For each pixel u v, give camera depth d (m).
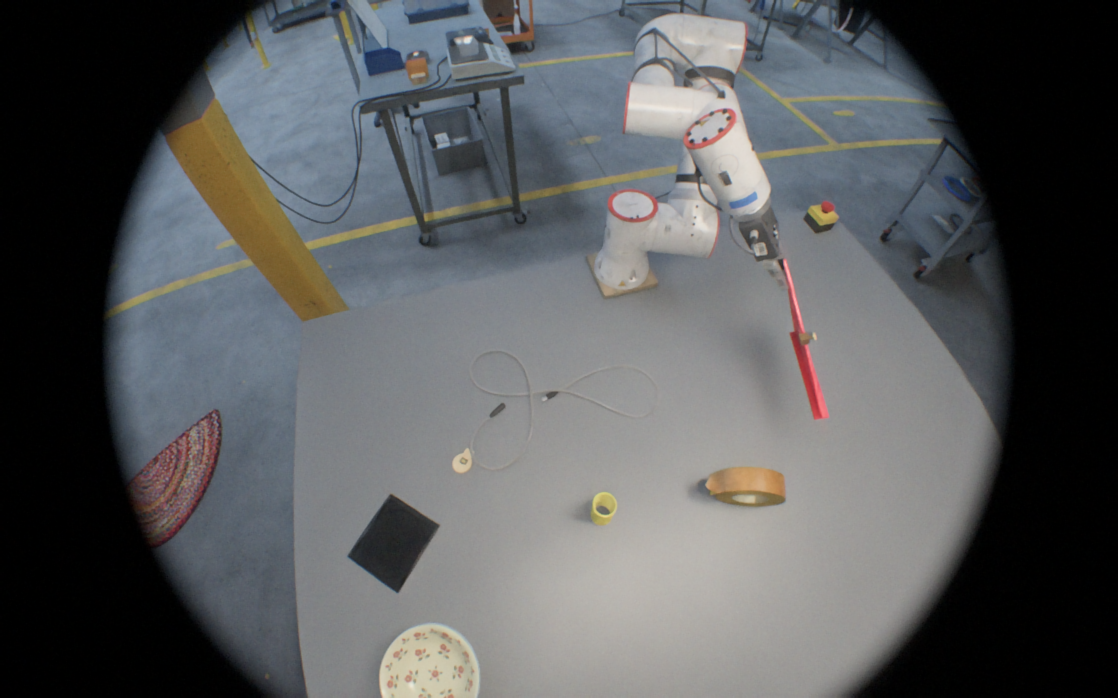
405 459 0.821
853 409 0.871
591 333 0.988
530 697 0.600
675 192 0.896
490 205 2.473
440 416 0.873
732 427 0.854
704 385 0.909
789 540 0.727
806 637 0.633
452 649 0.625
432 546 0.731
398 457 0.823
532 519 0.758
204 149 0.957
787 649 0.625
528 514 0.763
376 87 1.577
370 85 1.591
